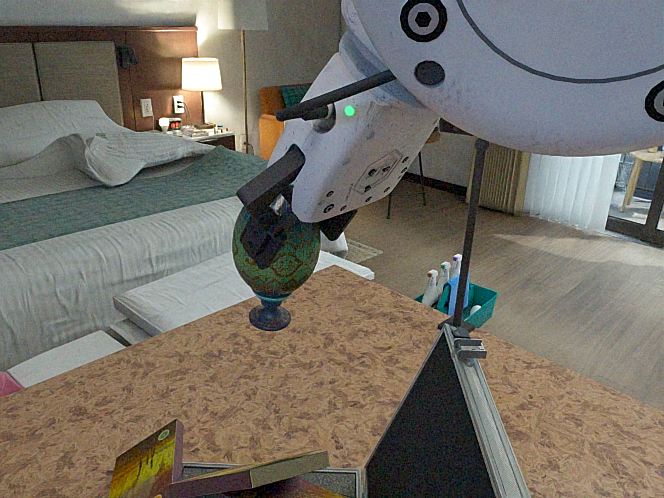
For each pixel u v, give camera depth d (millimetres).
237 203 2169
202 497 683
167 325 1448
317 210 336
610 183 3576
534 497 765
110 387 962
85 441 838
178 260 1910
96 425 872
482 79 105
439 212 4042
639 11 91
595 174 3592
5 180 2377
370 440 861
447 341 611
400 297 1308
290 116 268
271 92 4331
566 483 789
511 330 2522
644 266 3242
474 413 491
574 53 98
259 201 324
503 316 2640
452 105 111
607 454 845
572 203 3700
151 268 1839
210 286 1655
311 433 872
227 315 1206
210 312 1515
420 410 619
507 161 3881
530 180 3899
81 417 888
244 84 3963
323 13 4662
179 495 621
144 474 712
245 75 3940
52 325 1633
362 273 1759
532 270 3142
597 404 958
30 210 2017
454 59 104
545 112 106
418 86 112
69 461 800
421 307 1266
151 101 3733
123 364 1026
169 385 973
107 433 856
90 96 3384
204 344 1097
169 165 2552
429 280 2421
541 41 98
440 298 2425
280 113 269
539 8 94
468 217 1070
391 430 686
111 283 1744
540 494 770
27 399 924
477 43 101
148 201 2148
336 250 2386
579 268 3188
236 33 4095
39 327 1606
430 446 560
